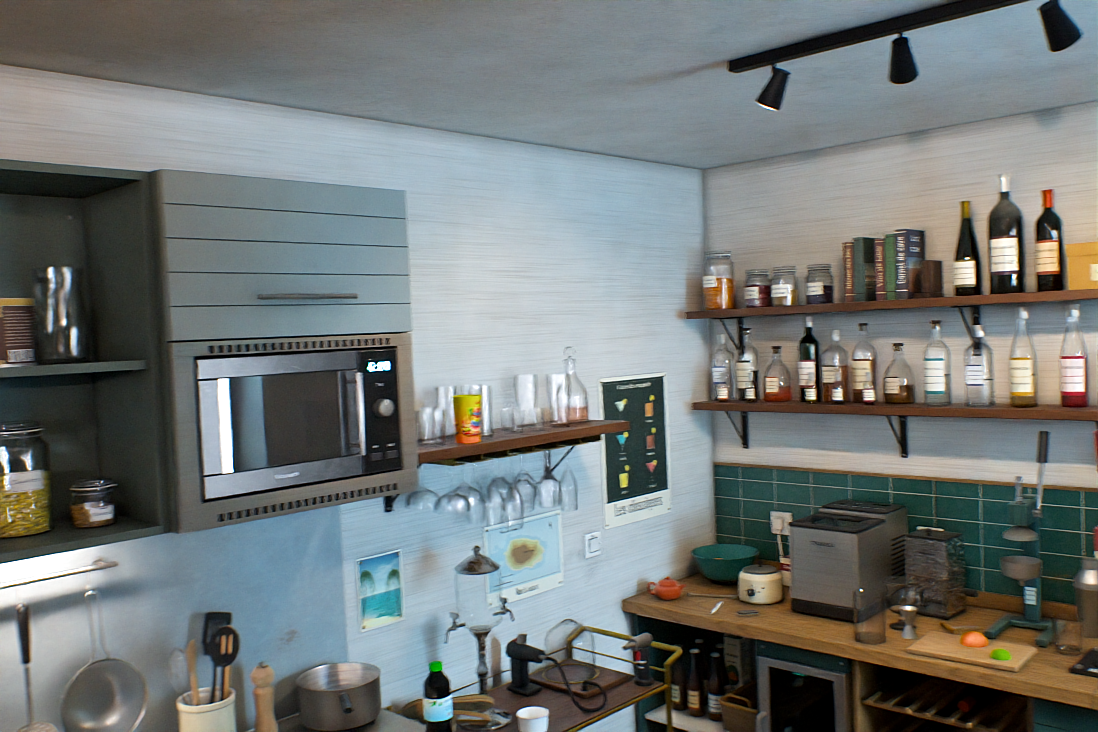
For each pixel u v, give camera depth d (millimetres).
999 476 3119
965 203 3031
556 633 3216
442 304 2876
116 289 2040
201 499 1969
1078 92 2741
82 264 2134
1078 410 2774
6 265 2024
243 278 2035
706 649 3772
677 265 3707
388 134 2739
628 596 3485
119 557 2189
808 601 3157
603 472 3385
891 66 1995
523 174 3120
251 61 2090
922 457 3288
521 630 3101
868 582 3078
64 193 2052
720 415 3835
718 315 3554
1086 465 2942
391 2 1763
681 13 1898
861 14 1952
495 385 3027
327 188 2183
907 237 3123
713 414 3858
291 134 2517
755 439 3732
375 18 1847
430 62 2160
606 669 3052
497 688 2973
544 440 2793
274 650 2466
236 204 2024
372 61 2132
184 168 2310
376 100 2482
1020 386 2919
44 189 1990
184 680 2296
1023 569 2809
